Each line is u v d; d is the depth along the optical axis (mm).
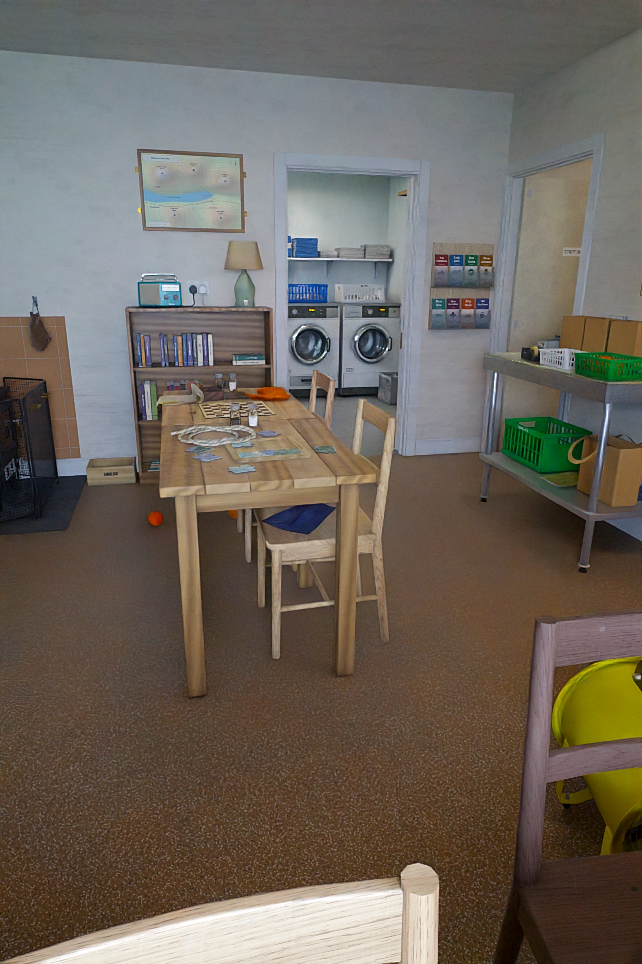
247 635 2331
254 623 2412
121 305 3935
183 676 2089
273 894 466
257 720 1884
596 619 853
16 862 1421
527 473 3319
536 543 3167
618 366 2596
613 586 2728
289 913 461
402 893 469
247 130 3803
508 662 2180
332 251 6915
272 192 3943
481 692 2020
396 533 3277
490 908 1326
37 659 2175
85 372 4005
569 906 872
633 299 3170
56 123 3562
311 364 6791
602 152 3308
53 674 2093
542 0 2740
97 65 3525
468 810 1571
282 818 1543
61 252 3766
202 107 3710
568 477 3235
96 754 1745
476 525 3393
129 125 3650
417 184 4138
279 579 2101
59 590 2653
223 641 2291
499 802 1596
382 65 3592
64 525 3333
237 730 1842
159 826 1518
